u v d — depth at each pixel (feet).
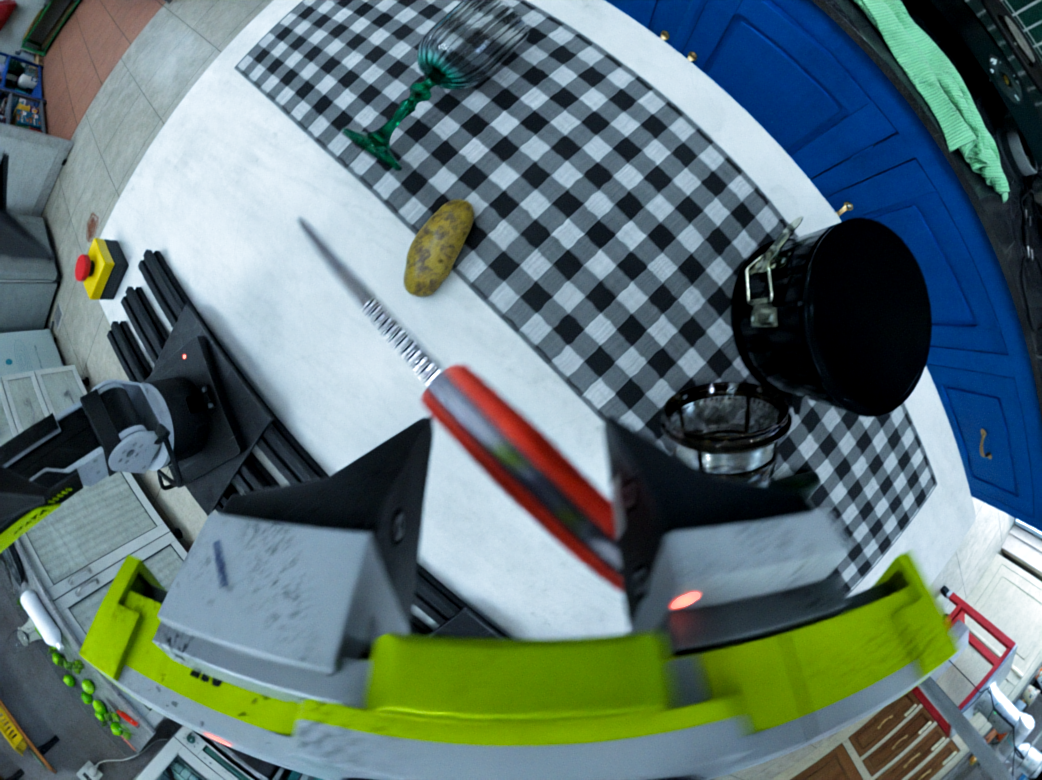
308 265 1.407
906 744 2.829
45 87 3.919
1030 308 0.928
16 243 0.176
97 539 3.087
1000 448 1.608
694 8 1.500
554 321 1.371
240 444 1.346
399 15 1.258
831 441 1.346
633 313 1.350
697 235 1.304
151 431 1.014
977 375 1.614
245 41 1.300
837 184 1.896
